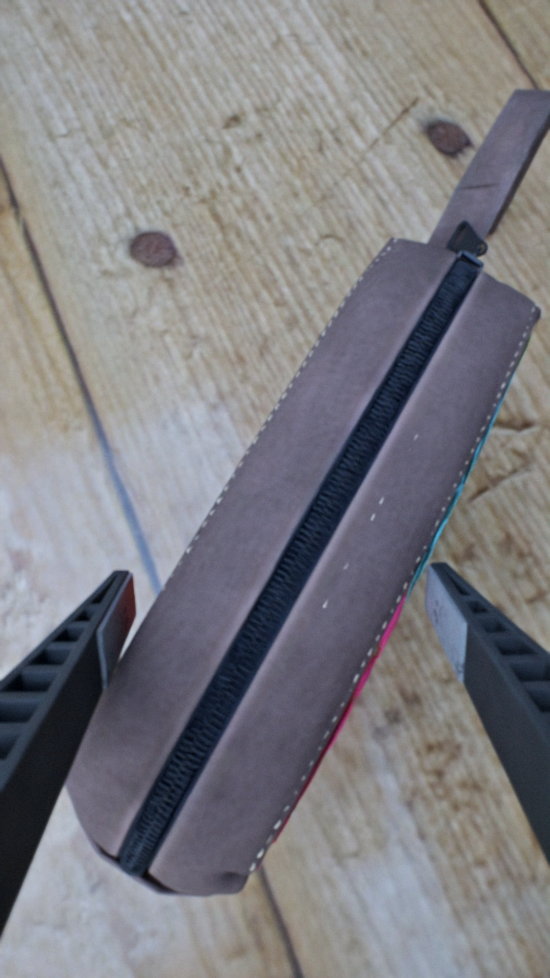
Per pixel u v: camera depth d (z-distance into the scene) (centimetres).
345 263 28.4
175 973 21.0
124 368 26.8
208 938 21.3
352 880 21.8
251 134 30.2
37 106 30.4
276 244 28.6
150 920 21.4
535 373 27.1
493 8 32.6
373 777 22.7
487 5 32.6
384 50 31.7
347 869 21.9
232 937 21.3
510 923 21.6
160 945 21.2
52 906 21.5
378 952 21.3
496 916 21.6
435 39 31.9
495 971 21.2
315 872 21.9
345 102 30.8
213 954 21.2
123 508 25.2
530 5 32.6
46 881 21.7
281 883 21.8
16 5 32.1
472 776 22.8
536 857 22.1
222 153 29.9
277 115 30.5
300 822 22.3
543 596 24.5
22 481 25.4
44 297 27.7
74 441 25.9
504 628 13.0
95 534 24.9
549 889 21.9
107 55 31.3
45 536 24.8
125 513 25.1
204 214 28.9
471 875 21.9
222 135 30.1
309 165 29.8
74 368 26.8
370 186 29.5
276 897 21.7
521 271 28.4
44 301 27.6
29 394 26.4
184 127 30.2
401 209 29.2
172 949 21.2
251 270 28.2
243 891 21.7
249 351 27.1
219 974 21.0
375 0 32.6
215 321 27.5
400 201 29.3
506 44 31.9
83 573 24.5
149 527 25.0
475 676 12.7
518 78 31.4
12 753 9.4
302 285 28.0
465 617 13.3
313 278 28.1
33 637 23.8
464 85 31.2
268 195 29.3
